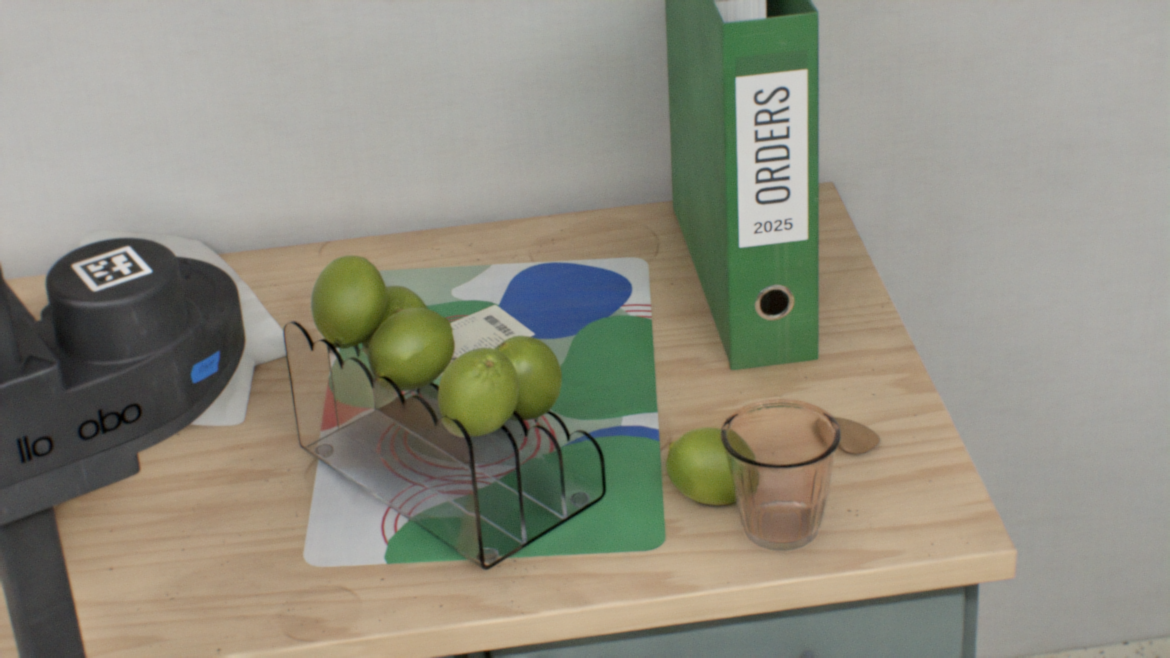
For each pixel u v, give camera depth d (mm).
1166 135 2224
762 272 1864
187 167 2093
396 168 2123
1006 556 1682
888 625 1729
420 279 2066
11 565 1429
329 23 2039
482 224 2150
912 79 2152
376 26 2047
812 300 1885
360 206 2139
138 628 1660
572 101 2113
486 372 1613
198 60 2040
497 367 1619
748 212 1832
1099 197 2250
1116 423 2399
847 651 1737
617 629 1666
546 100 2109
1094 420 2392
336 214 2140
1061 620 2531
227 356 1481
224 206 2119
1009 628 2526
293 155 2101
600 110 2122
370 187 2130
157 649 1638
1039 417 2380
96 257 1426
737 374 1904
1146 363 2364
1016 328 2317
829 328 1957
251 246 2144
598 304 2011
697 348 1942
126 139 2069
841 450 1802
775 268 1863
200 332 1438
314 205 2131
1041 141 2207
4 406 1356
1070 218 2258
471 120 2109
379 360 1683
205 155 2089
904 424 1827
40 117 2046
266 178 2110
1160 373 2373
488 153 2129
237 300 1505
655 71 2110
